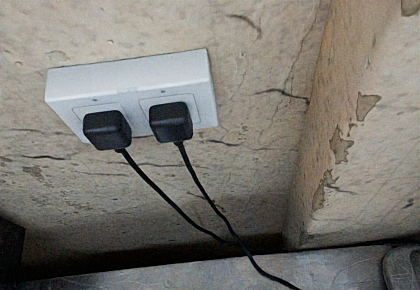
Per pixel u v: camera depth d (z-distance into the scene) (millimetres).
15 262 682
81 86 351
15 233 690
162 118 353
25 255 987
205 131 495
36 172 564
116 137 365
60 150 510
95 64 359
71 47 343
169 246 1041
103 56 356
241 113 463
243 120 478
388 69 236
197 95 358
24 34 327
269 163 602
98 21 319
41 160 532
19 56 350
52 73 360
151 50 353
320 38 358
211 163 585
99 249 1004
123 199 693
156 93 350
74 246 954
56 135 476
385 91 256
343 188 420
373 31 231
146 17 319
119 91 345
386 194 448
